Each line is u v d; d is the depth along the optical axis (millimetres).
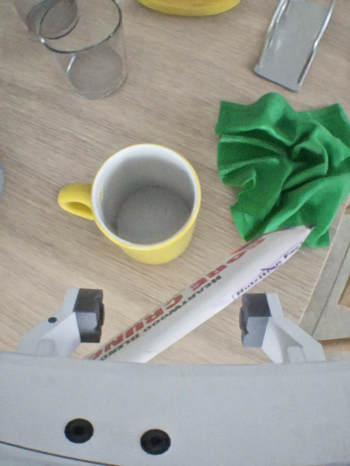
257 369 118
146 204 374
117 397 108
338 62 410
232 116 392
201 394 110
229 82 406
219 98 402
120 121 400
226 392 110
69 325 150
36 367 115
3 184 391
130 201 375
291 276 362
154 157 307
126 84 410
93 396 108
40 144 398
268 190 360
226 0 383
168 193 375
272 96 376
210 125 396
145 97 405
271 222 341
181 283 364
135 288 365
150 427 100
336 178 336
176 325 152
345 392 108
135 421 101
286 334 143
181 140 393
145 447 94
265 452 93
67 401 106
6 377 111
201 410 105
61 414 102
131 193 371
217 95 403
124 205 374
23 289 368
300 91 402
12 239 378
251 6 430
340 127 380
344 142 372
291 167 353
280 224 362
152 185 370
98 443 95
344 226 1119
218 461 91
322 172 346
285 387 111
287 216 341
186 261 368
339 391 108
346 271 1092
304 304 356
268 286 361
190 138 394
